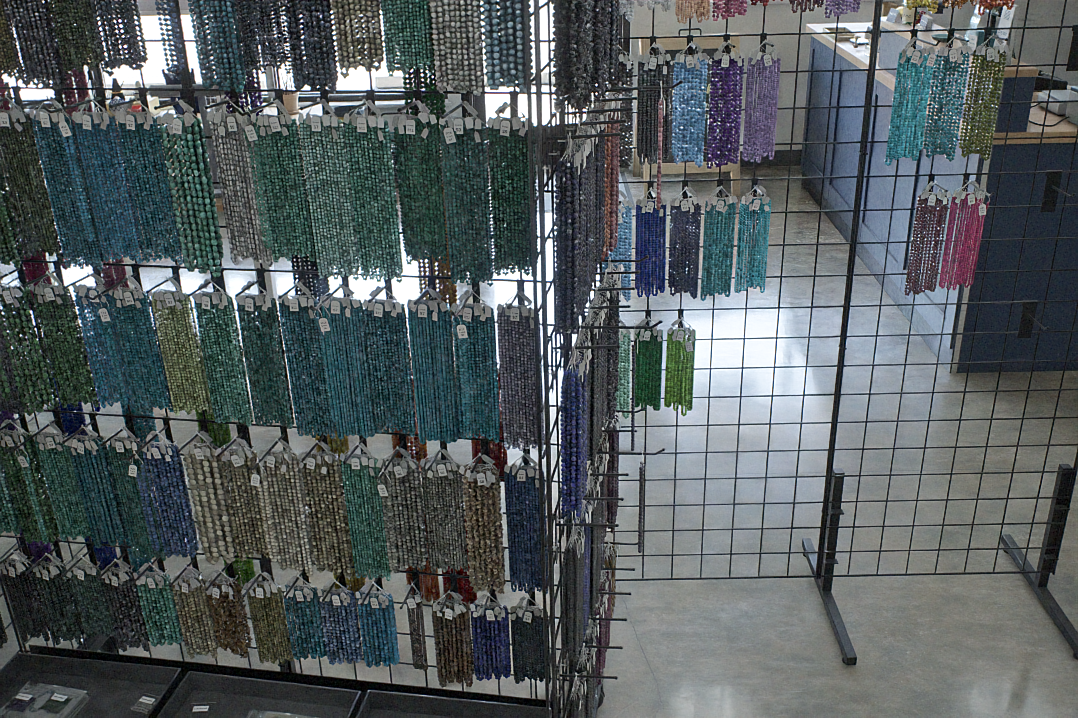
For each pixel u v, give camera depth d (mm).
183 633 2157
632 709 2488
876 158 4863
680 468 3455
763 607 2810
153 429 2032
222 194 1735
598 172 1625
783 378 4023
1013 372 4019
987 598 2820
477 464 1871
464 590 2081
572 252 1447
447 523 1935
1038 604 2793
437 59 1563
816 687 2538
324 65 1600
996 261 3831
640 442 3614
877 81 4786
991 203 3738
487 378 1789
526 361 1764
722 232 2337
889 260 4670
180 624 2148
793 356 4195
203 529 2042
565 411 1549
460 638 2030
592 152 1558
